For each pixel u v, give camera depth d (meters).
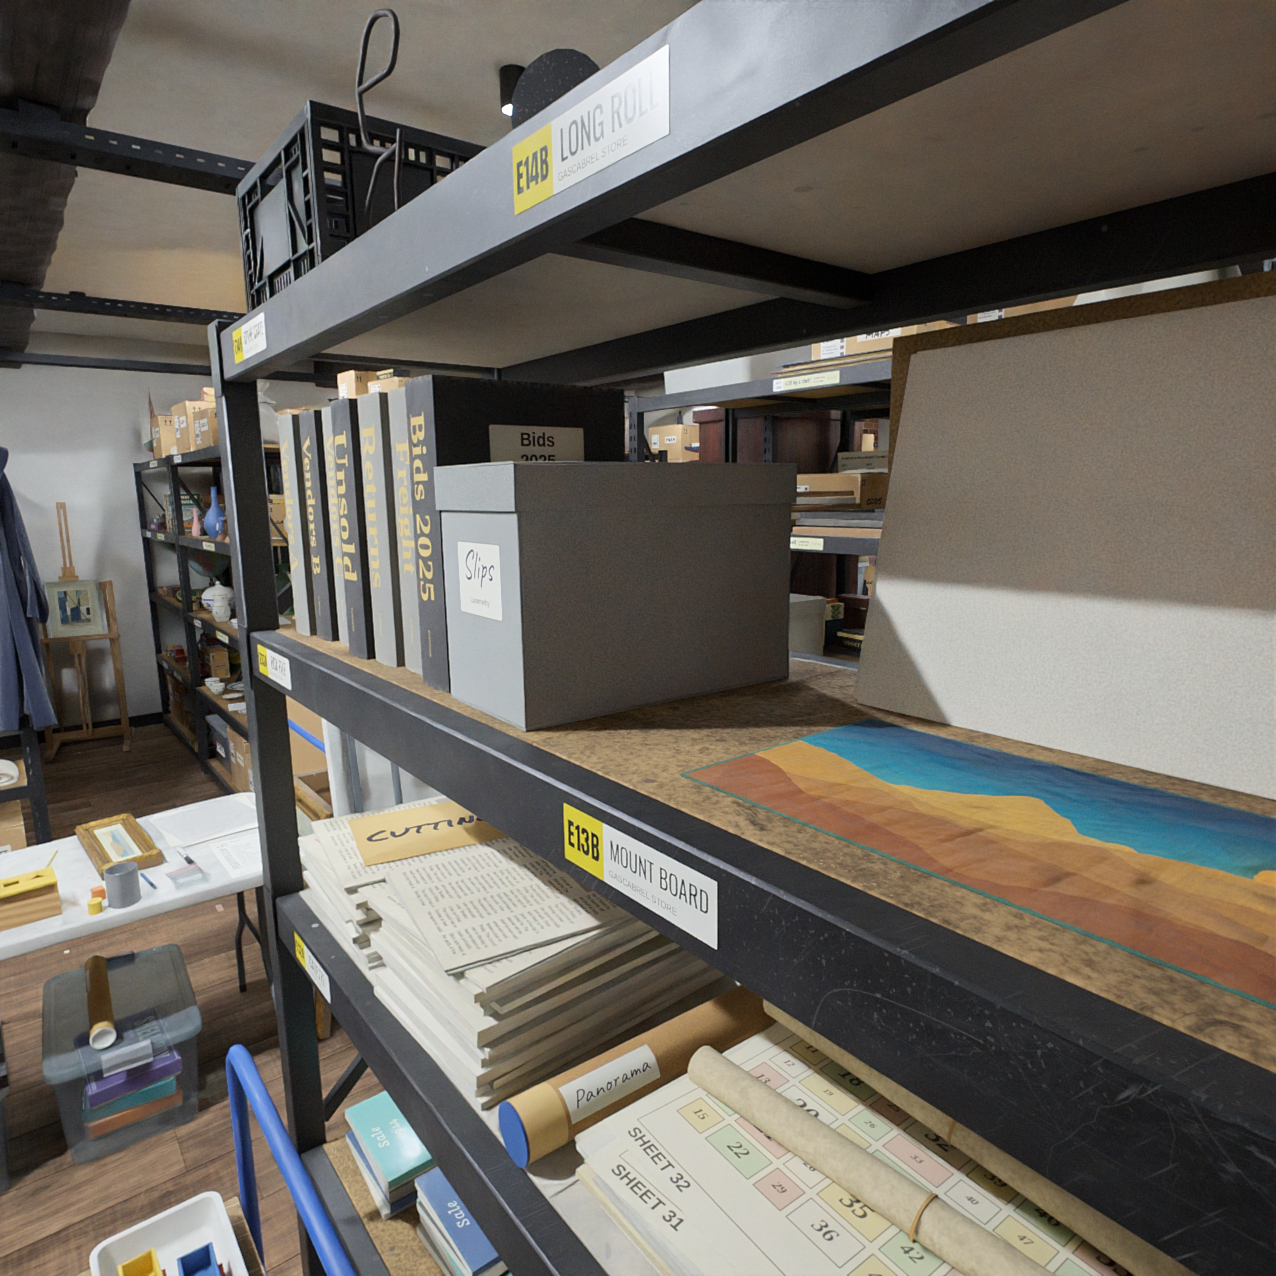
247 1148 1.314
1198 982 0.375
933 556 0.811
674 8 2.091
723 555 0.900
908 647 0.822
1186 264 0.699
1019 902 0.447
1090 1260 0.675
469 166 0.635
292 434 1.275
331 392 7.295
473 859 1.229
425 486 0.912
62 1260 2.019
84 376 6.178
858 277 0.916
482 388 0.913
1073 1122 0.344
